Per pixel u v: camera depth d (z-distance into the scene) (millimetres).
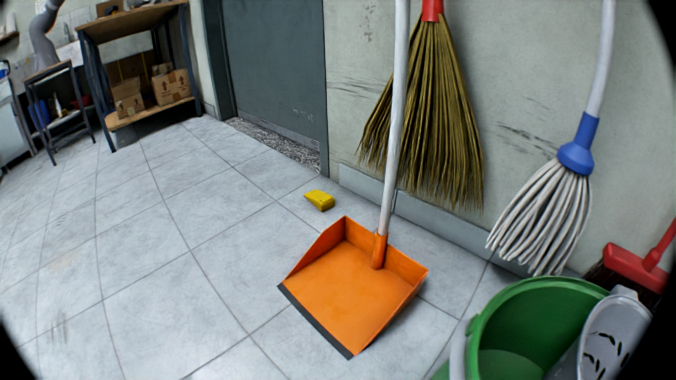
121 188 823
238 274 523
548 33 258
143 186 835
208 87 1357
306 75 871
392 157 373
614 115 214
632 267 169
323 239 549
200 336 380
